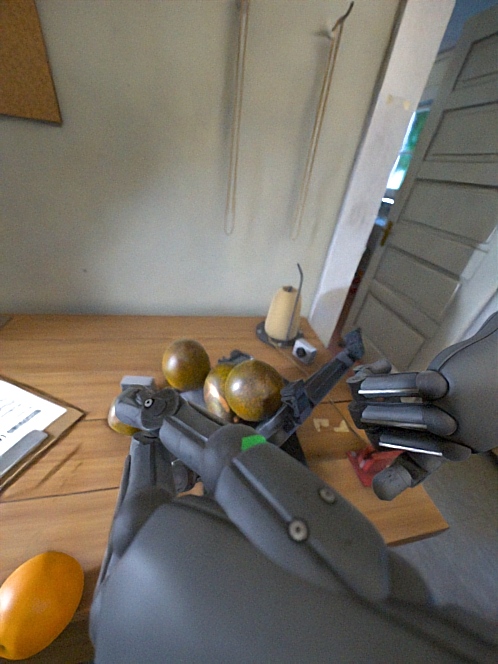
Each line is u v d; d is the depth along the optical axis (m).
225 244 0.683
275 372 0.289
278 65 0.499
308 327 0.785
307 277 0.790
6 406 0.422
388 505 0.376
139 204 0.591
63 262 0.632
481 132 1.215
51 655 0.596
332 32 0.485
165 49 0.459
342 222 0.689
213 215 0.635
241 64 0.489
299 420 0.214
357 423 0.151
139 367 0.547
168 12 0.435
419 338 1.559
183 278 0.715
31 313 0.690
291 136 0.571
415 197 1.584
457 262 1.326
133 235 0.627
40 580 0.221
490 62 1.175
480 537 1.124
